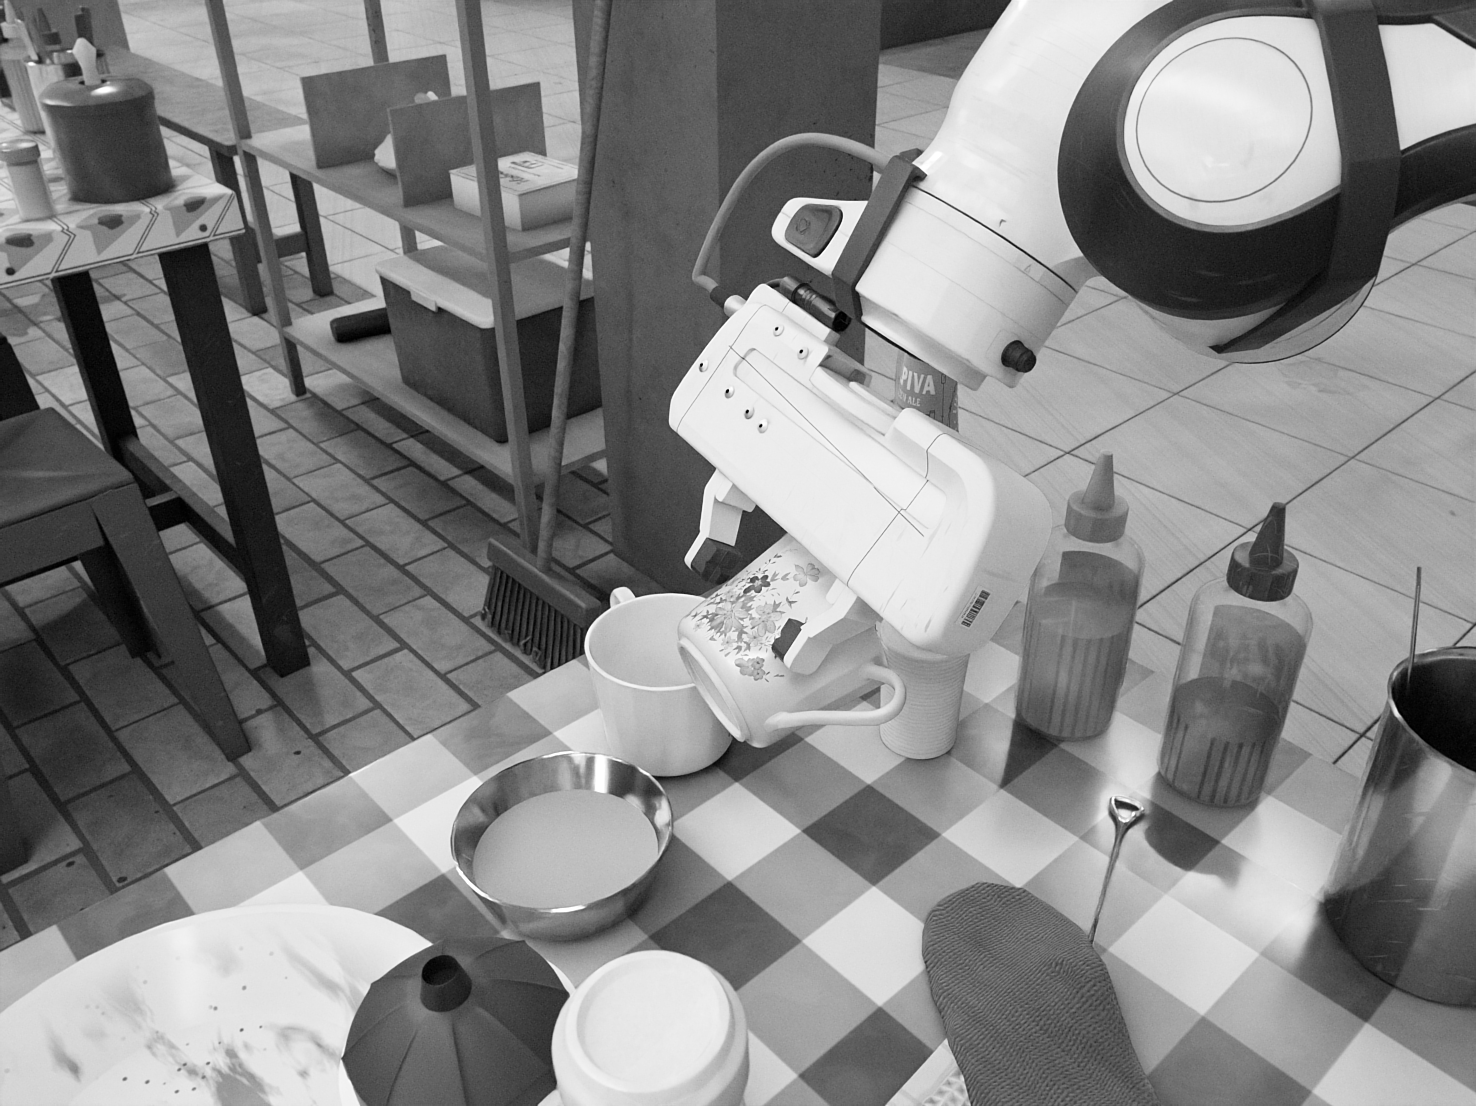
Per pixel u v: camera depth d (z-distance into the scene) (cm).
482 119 180.5
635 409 200.3
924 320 49.2
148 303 321.4
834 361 56.0
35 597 211.7
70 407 271.8
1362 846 56.2
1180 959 58.2
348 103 228.5
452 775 68.4
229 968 55.4
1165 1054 54.0
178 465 250.4
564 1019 22.5
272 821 65.5
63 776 175.6
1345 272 37.5
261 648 199.9
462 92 511.1
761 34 160.4
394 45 588.2
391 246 357.1
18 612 208.4
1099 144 38.8
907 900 61.1
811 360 55.0
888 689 68.1
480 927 59.7
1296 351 49.2
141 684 192.4
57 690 191.3
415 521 232.6
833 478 52.7
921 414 50.4
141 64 352.4
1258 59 36.4
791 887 61.8
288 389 279.3
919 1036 54.7
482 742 70.6
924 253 49.0
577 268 172.7
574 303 174.7
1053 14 47.4
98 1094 51.6
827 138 53.2
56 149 149.8
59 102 145.0
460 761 69.3
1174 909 60.7
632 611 69.9
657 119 169.7
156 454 253.9
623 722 65.7
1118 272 40.1
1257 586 60.1
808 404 54.9
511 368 201.5
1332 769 68.9
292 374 273.0
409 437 260.6
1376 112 35.6
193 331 162.8
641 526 212.3
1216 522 232.5
